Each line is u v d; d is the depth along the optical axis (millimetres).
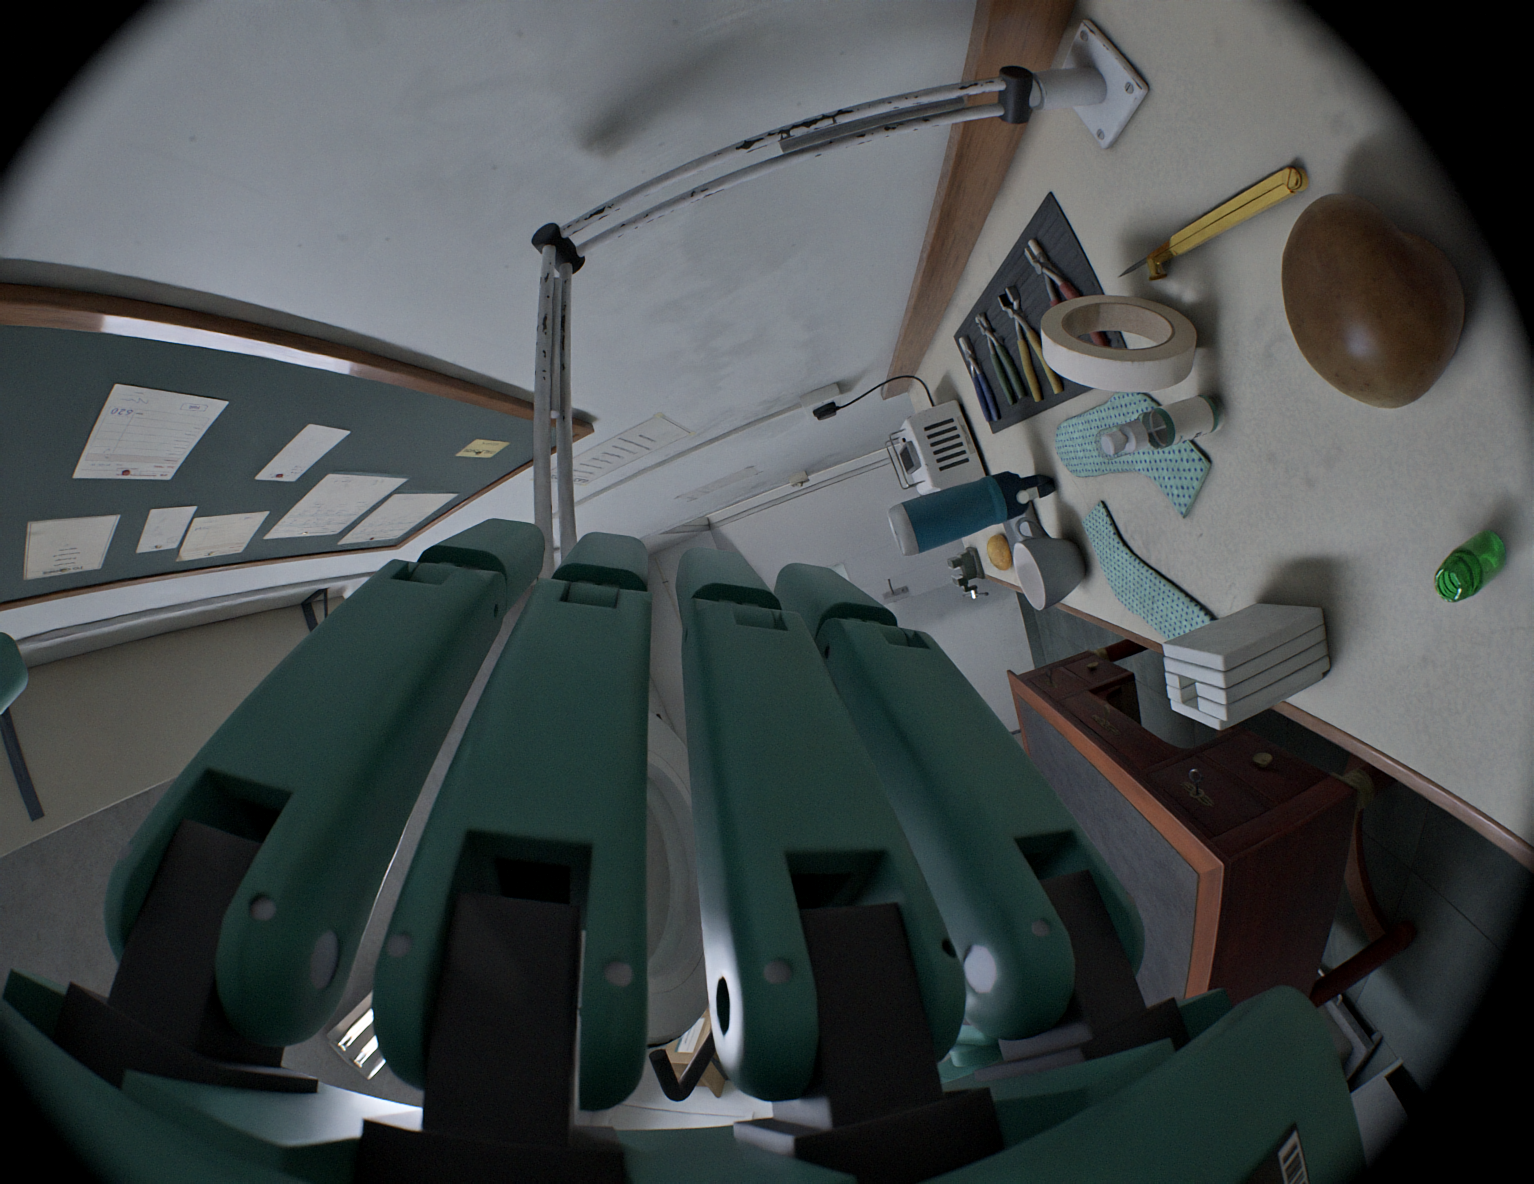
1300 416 160
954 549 3193
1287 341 147
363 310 287
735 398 890
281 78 90
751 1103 1606
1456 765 77
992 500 580
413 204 217
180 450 275
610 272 387
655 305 474
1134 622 460
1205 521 289
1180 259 198
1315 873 415
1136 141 167
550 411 246
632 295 439
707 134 251
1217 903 464
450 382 440
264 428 332
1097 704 1147
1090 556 529
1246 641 206
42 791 313
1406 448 94
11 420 106
